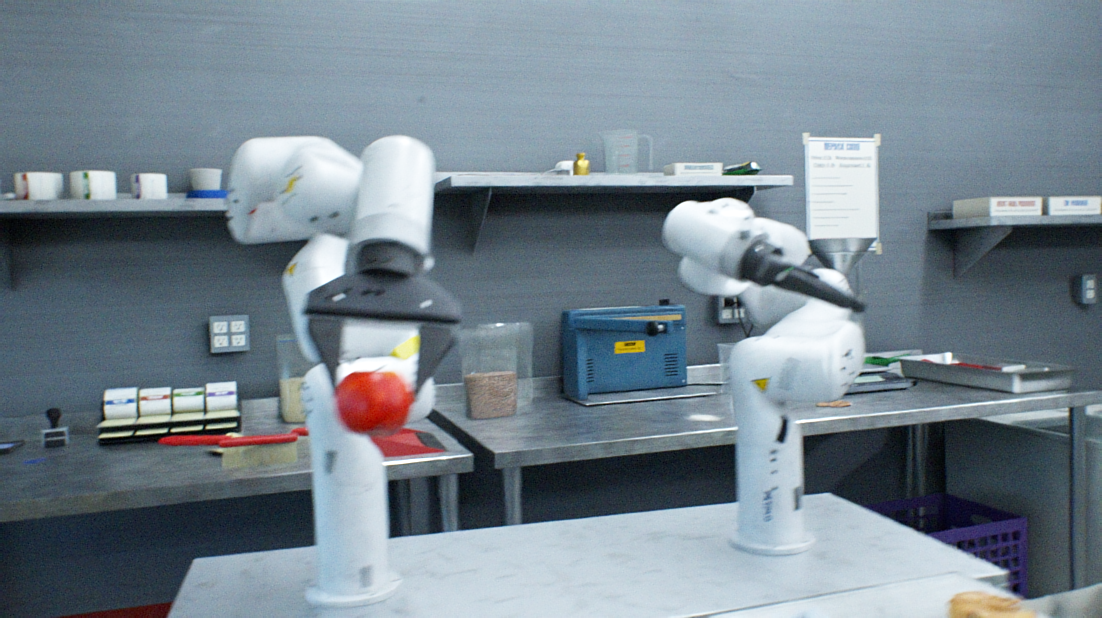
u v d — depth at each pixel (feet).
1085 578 9.026
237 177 3.808
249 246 8.385
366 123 8.687
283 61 8.417
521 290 9.262
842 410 7.853
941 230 10.966
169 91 8.111
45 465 6.603
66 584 8.000
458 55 8.951
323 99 8.548
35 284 7.827
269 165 3.786
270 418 8.384
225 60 8.253
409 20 8.781
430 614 3.689
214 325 8.165
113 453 6.973
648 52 9.615
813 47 10.276
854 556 4.232
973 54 11.017
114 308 8.036
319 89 8.532
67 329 7.921
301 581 4.133
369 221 2.892
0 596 7.836
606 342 9.085
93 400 8.011
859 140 10.519
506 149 9.150
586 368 8.718
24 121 7.750
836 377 4.148
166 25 8.081
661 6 9.643
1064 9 11.455
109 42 7.938
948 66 10.902
